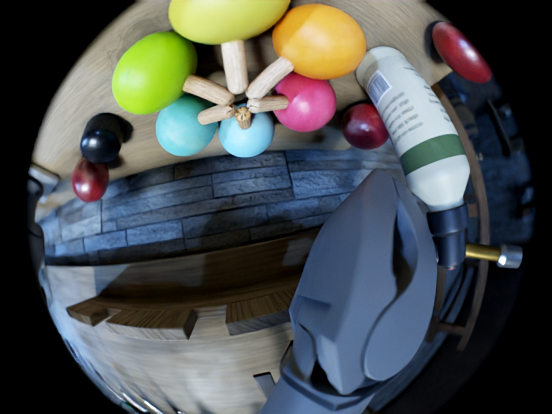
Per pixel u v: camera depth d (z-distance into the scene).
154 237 0.213
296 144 0.265
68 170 0.072
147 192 0.218
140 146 0.145
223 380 0.163
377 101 0.101
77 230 0.141
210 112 0.091
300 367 0.056
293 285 0.178
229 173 0.264
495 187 0.776
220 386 0.157
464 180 0.057
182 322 0.104
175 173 0.236
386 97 0.087
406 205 0.076
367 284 0.050
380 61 0.074
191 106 0.092
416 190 0.094
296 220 0.282
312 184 0.303
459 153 0.054
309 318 0.079
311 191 0.301
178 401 0.110
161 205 0.224
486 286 0.517
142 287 0.162
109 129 0.074
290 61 0.064
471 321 0.155
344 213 0.092
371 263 0.054
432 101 0.058
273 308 0.126
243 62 0.057
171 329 0.091
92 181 0.092
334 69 0.062
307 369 0.052
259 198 0.273
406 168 0.097
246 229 0.259
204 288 0.192
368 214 0.064
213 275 0.199
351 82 0.127
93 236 0.162
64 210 0.120
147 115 0.106
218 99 0.074
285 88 0.100
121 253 0.186
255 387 0.173
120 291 0.145
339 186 0.321
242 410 0.146
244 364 0.181
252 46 0.077
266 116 0.134
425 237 0.066
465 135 0.207
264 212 0.273
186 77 0.058
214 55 0.076
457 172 0.057
